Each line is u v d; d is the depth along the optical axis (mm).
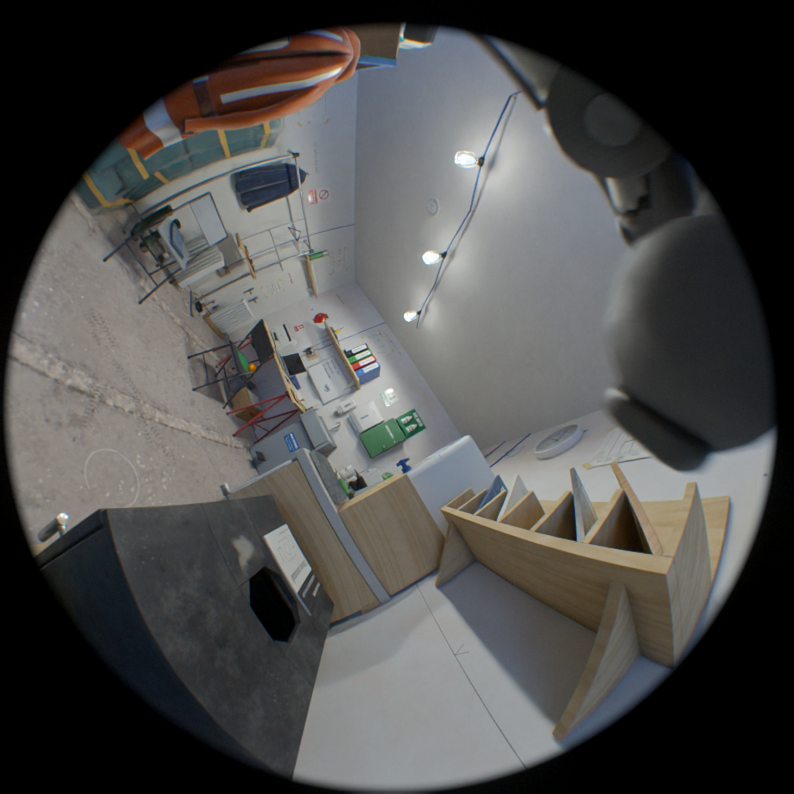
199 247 1384
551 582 239
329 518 650
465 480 791
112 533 103
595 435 781
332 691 255
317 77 248
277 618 425
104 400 565
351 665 332
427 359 2658
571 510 292
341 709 203
